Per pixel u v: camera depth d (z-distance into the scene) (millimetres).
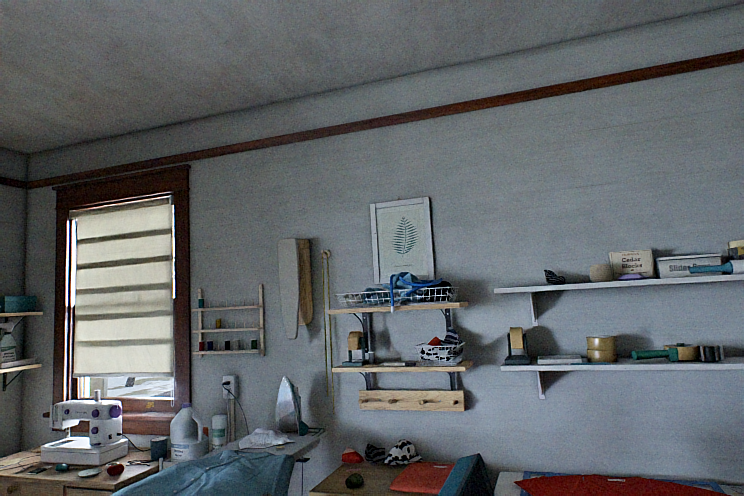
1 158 3216
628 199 2118
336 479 2089
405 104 2499
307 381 2539
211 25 1979
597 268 1964
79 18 1888
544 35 2200
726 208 1996
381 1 1883
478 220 2323
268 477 1769
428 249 2371
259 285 2667
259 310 2671
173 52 2168
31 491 2404
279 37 2094
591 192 2169
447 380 2302
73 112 2741
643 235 2086
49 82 2382
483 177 2333
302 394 2541
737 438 1915
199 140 2911
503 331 2239
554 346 2162
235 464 1869
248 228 2743
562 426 2122
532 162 2265
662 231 2064
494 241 2289
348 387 2462
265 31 2043
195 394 2758
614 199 2136
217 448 2327
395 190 2474
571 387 2125
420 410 2284
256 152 2771
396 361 2358
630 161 2129
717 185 2014
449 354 2190
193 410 2492
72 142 3205
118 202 3082
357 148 2565
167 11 1873
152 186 2971
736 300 1956
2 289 3146
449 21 2045
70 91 2487
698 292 2001
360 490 1952
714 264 1869
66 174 3247
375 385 2416
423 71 2479
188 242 2856
